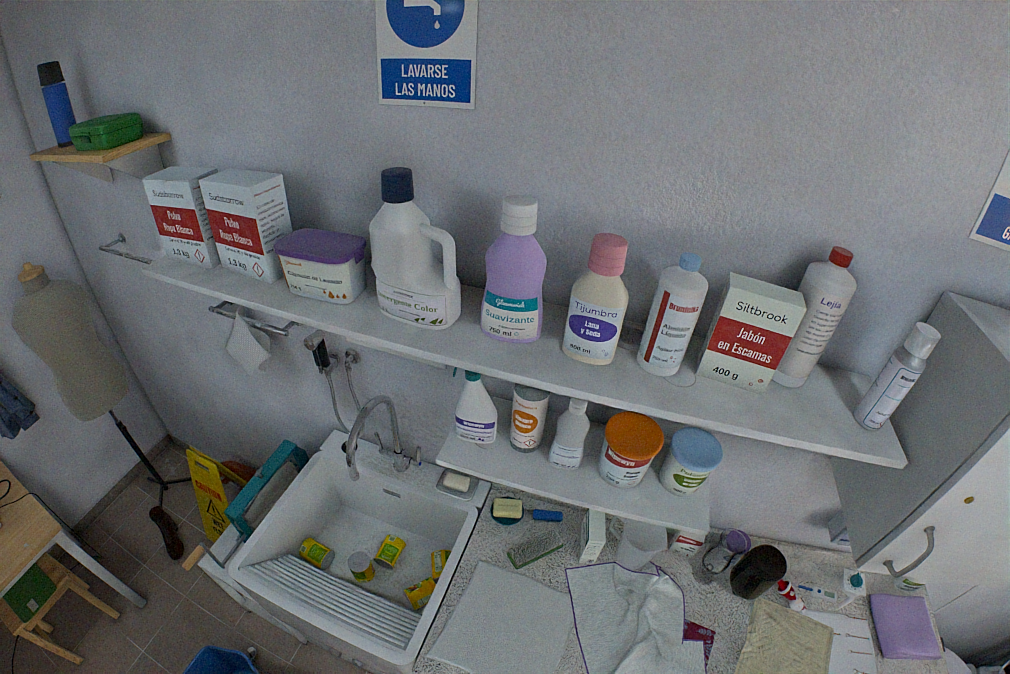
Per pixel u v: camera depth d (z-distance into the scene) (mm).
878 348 720
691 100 626
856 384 733
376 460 1408
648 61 616
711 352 716
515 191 817
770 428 645
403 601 1287
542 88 695
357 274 886
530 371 749
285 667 1469
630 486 905
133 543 1802
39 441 1545
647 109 658
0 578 935
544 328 852
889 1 435
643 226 771
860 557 666
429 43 704
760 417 665
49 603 1163
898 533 585
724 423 656
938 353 602
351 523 1513
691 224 738
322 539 1446
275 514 1203
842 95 534
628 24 594
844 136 564
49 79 883
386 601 1176
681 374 753
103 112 1061
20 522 1116
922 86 475
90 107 1070
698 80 606
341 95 813
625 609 1019
